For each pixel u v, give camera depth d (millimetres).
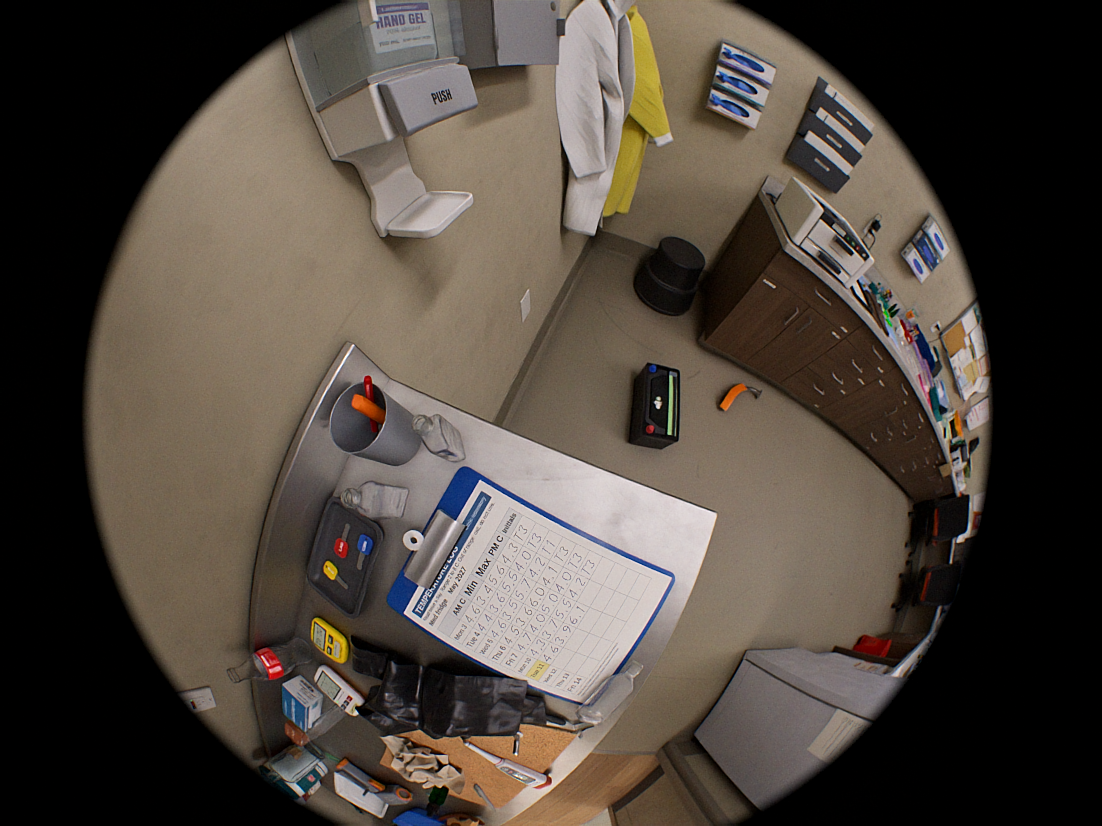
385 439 256
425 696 192
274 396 208
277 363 201
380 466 330
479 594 277
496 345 825
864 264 376
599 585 279
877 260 482
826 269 546
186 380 94
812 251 526
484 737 193
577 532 301
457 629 260
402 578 280
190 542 94
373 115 96
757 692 529
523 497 318
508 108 295
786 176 582
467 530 302
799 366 1014
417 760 145
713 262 1336
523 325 1002
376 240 261
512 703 211
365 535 293
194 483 111
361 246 245
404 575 269
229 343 134
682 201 1083
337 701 179
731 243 1121
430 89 100
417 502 316
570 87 370
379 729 164
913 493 760
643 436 1076
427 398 361
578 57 273
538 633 260
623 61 279
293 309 197
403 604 268
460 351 620
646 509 310
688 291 1297
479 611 269
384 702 171
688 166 871
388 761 142
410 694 199
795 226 525
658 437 1056
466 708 178
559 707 220
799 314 788
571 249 1208
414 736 182
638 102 515
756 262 814
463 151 293
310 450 257
